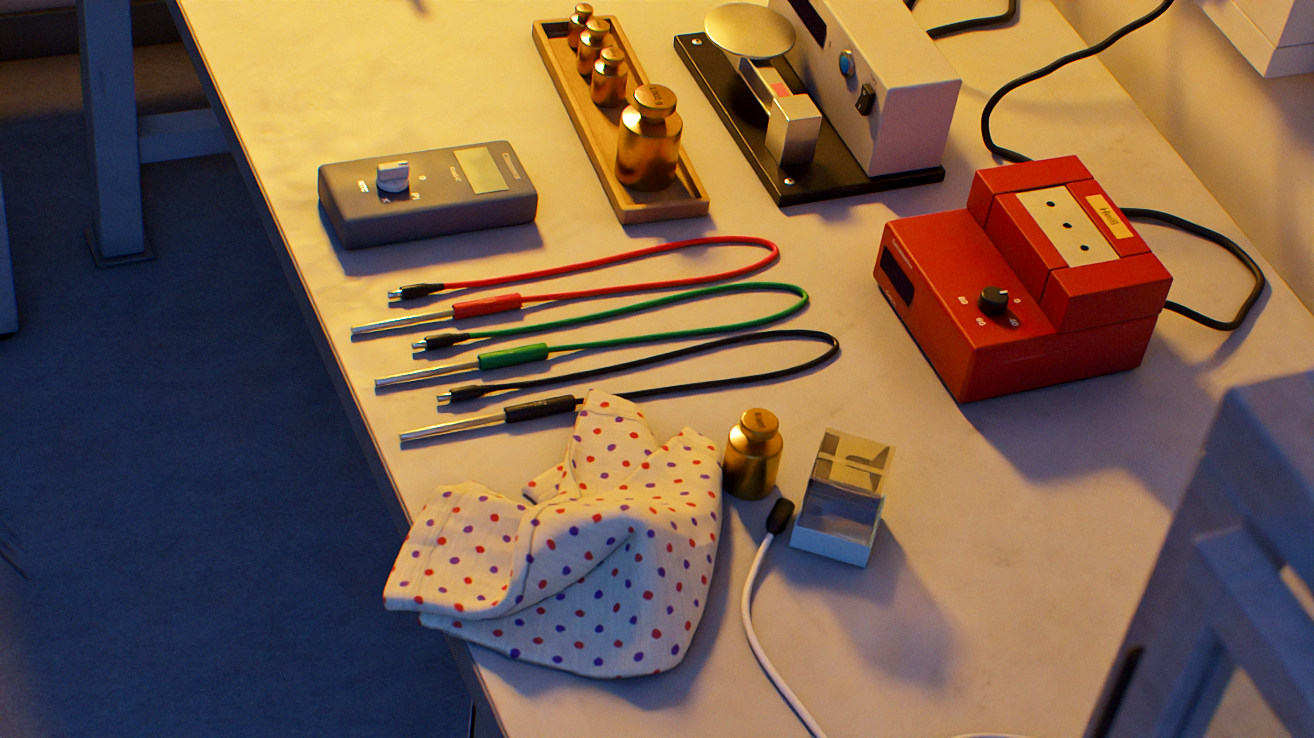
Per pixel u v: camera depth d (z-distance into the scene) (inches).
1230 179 75.24
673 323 65.04
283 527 98.45
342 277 63.83
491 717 54.47
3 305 101.55
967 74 76.49
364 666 94.00
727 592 58.24
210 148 106.01
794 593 58.64
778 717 55.69
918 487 62.20
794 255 68.16
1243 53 69.02
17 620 92.39
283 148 67.26
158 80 118.10
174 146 105.04
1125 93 77.44
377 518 99.80
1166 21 76.68
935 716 56.63
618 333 64.32
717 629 57.30
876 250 69.04
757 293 66.63
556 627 56.09
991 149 73.36
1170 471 64.54
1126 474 64.11
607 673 55.34
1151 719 29.31
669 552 56.36
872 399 64.34
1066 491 63.17
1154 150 75.41
